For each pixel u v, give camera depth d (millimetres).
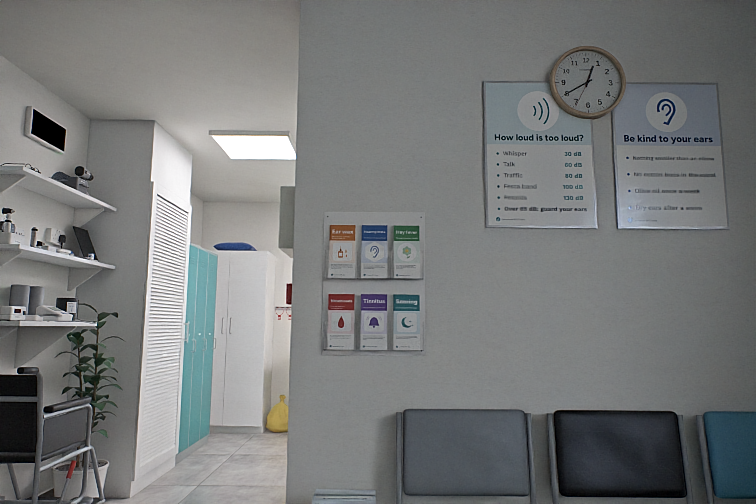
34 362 3259
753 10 2292
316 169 2198
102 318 3493
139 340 3657
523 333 2110
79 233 3601
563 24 2283
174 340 4237
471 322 2116
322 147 2211
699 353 2100
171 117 3815
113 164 3821
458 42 2272
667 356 2099
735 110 2233
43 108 3326
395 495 2030
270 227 6389
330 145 2212
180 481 3904
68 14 2552
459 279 2139
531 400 2076
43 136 3272
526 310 2122
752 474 1930
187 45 2827
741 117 2228
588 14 2289
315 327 2113
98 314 3472
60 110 3505
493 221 2157
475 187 2188
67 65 3058
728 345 2104
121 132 3853
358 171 2197
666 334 2110
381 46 2270
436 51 2267
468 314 2120
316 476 2039
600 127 2223
